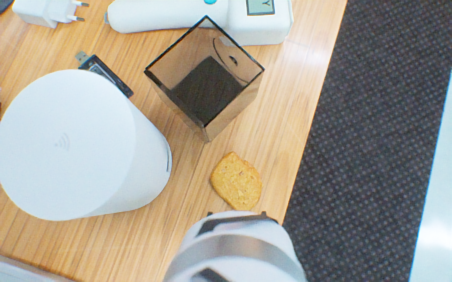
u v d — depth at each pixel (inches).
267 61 13.60
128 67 13.32
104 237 11.95
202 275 4.41
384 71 53.75
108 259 11.80
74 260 11.75
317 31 13.96
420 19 55.96
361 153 50.78
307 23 14.02
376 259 47.61
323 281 46.75
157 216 12.17
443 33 55.58
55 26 13.48
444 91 53.41
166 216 12.18
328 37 13.92
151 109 13.00
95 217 12.08
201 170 12.58
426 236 48.67
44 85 7.85
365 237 48.22
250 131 12.96
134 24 12.67
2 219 11.94
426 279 47.43
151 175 9.44
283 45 13.77
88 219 12.06
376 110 52.31
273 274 4.76
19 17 13.59
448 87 53.58
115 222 12.07
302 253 47.43
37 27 13.53
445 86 53.60
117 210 9.41
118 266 11.76
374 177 50.09
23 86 12.99
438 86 53.55
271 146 12.87
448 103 53.13
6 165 7.70
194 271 4.79
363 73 53.54
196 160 12.65
